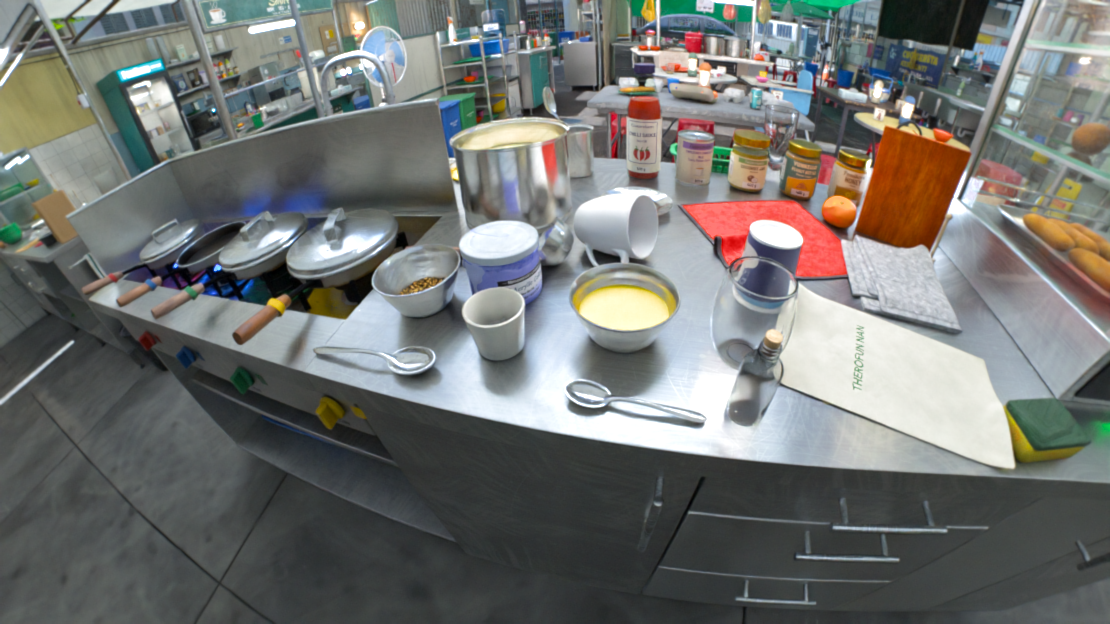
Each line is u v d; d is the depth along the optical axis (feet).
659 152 2.510
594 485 1.590
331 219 1.953
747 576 2.036
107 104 8.673
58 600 2.479
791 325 1.142
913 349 1.293
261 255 2.043
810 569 1.801
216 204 2.983
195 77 11.327
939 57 12.088
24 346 6.726
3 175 6.330
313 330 1.661
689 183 2.511
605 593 3.074
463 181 2.013
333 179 2.484
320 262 1.825
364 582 3.167
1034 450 0.798
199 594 2.846
